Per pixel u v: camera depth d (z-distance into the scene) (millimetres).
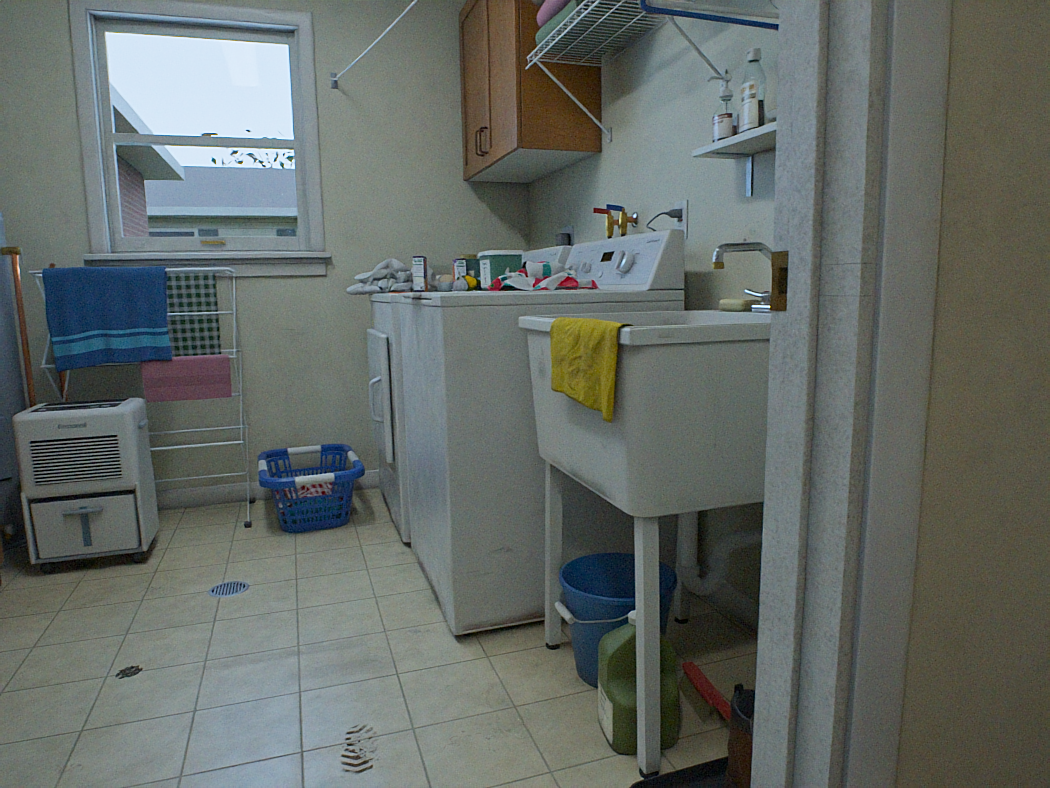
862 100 585
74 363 2449
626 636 1390
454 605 1808
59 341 2433
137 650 1803
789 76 667
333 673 1689
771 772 751
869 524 638
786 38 667
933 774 734
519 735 1442
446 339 1699
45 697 1587
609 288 2081
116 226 2831
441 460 1813
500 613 1854
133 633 1895
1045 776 805
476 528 1796
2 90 2595
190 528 2752
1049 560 746
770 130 1474
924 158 589
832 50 612
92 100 2693
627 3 2080
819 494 670
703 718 1473
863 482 638
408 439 2338
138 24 2777
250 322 3013
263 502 3084
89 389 2844
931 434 658
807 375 660
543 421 1622
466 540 1792
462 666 1714
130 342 2517
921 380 622
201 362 2608
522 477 1818
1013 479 707
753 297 1775
